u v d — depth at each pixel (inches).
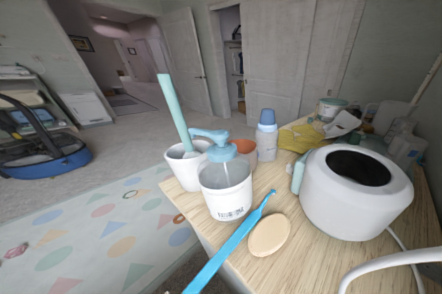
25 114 36.17
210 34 77.92
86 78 81.24
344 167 10.56
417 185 12.89
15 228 32.19
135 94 161.39
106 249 29.59
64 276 25.65
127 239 31.43
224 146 7.02
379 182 8.56
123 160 56.03
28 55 66.59
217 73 88.57
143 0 87.03
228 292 25.13
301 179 9.39
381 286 6.64
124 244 30.56
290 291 6.32
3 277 25.12
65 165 44.79
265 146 17.72
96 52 139.86
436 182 13.27
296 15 51.47
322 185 6.86
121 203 39.14
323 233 8.65
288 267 7.08
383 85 45.24
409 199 6.33
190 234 33.04
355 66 47.33
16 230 31.84
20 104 36.21
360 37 43.58
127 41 220.02
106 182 45.73
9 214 35.12
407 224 9.47
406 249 7.90
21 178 41.17
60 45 71.77
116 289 24.56
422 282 6.72
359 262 7.43
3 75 56.11
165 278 26.23
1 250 28.50
